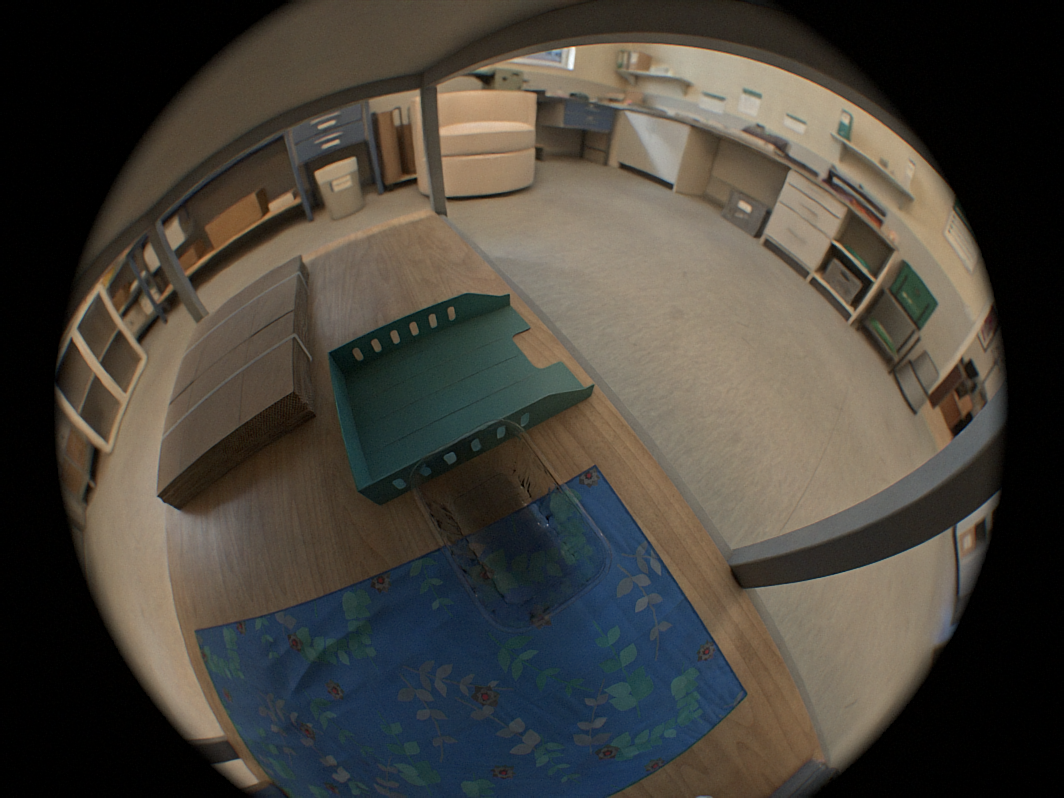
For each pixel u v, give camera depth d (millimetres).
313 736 130
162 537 333
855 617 324
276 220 1626
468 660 246
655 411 691
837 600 380
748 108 1088
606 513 351
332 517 322
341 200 1315
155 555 282
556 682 235
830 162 803
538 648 259
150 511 353
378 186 1596
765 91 786
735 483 591
